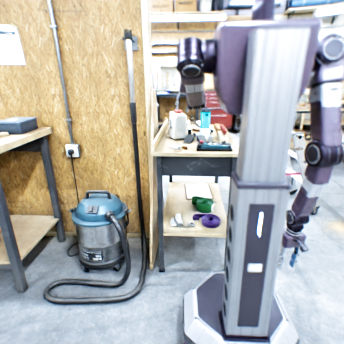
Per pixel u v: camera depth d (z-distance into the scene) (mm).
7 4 1544
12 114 1767
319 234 2114
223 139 1536
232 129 6313
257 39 660
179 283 1617
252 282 911
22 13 1552
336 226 2223
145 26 1531
